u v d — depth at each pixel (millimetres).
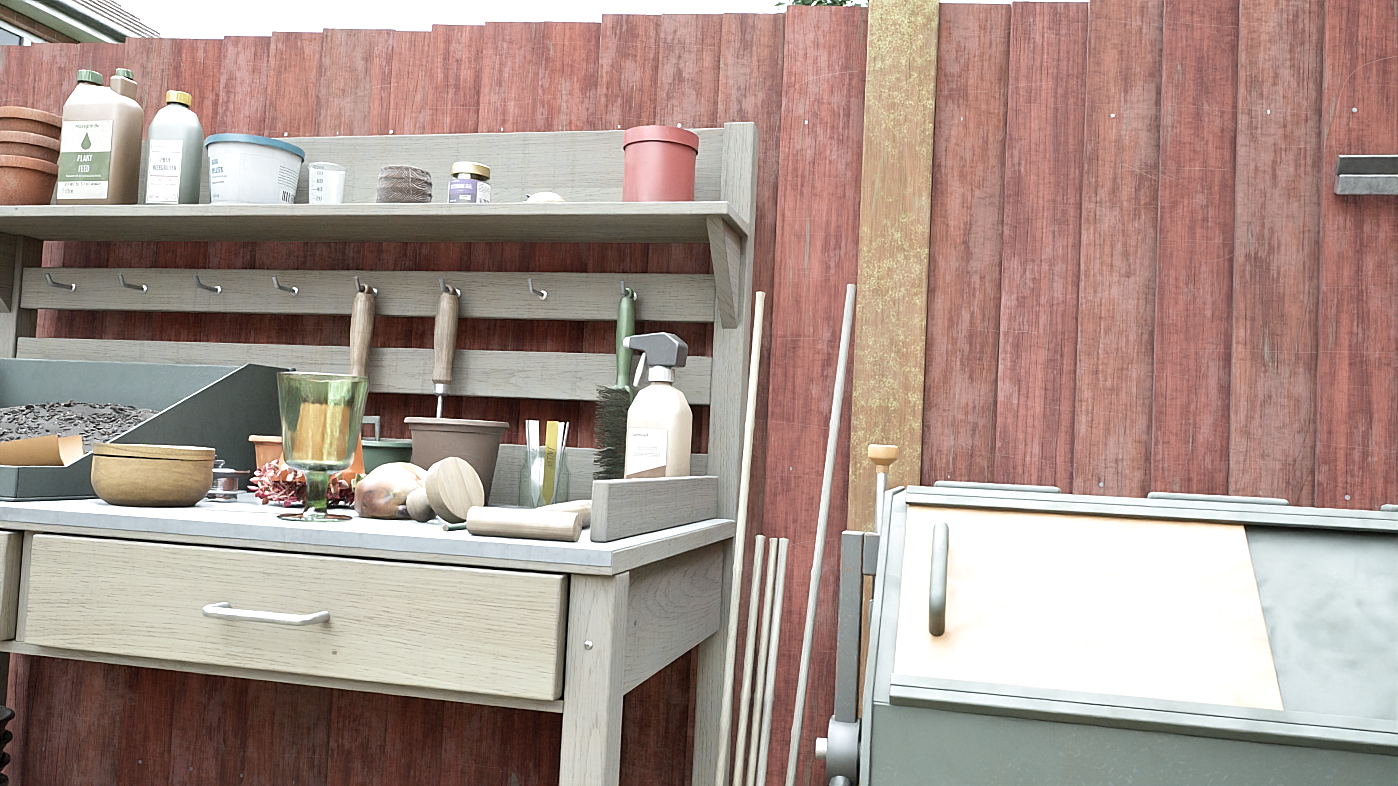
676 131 1477
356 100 1816
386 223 1578
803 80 1635
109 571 1106
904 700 875
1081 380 1514
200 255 1870
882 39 1587
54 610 1119
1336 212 1454
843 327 1276
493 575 1010
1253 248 1475
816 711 1582
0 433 1626
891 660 915
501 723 1693
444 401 1744
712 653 1524
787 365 1613
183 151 1691
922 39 1574
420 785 1712
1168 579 931
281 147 1633
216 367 1710
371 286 1688
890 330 1558
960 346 1561
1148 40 1532
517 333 1726
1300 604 905
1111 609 916
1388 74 1458
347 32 1824
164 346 1768
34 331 1871
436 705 1718
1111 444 1506
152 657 1090
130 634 1096
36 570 1127
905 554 989
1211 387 1484
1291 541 954
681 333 1659
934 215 1574
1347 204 1453
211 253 1852
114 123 1699
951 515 1017
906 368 1550
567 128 1721
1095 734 848
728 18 1665
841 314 1612
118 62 1933
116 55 1934
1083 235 1524
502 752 1675
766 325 1635
